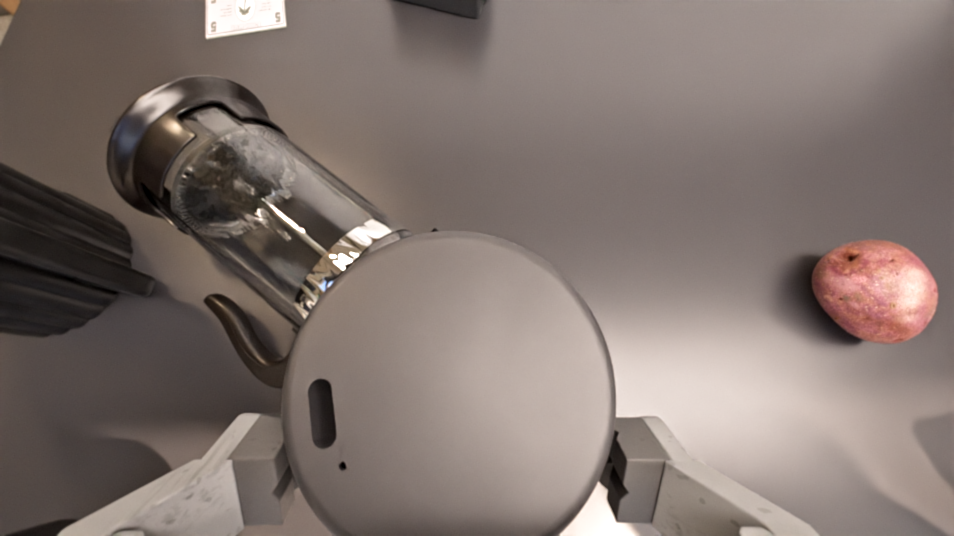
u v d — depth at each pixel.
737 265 0.322
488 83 0.376
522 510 0.076
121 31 0.392
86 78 0.374
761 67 0.386
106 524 0.063
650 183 0.345
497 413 0.082
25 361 0.293
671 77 0.381
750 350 0.301
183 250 0.321
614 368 0.296
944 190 0.346
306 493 0.077
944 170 0.352
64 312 0.280
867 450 0.280
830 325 0.308
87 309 0.292
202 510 0.075
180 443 0.277
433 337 0.086
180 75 0.376
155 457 0.274
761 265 0.322
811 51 0.393
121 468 0.271
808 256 0.325
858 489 0.272
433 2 0.395
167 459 0.274
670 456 0.085
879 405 0.289
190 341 0.299
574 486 0.078
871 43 0.397
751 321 0.308
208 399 0.286
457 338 0.086
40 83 0.371
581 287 0.315
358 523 0.076
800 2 0.414
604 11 0.406
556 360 0.085
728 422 0.285
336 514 0.076
